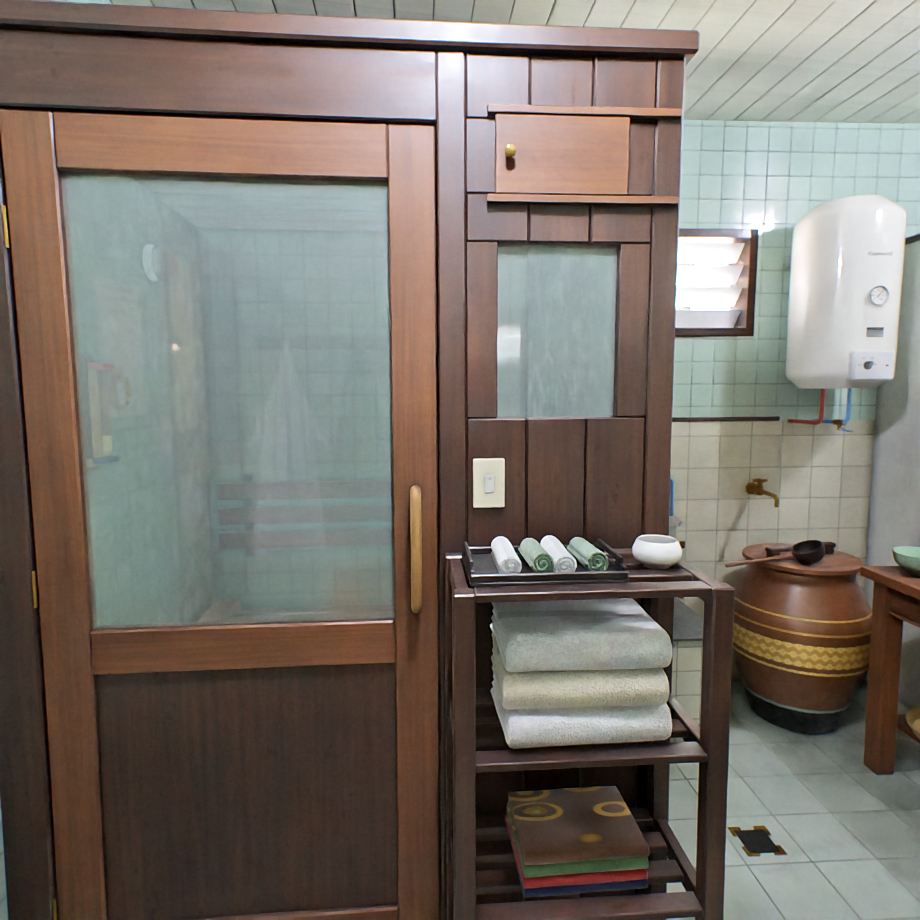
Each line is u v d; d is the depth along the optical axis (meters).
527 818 1.313
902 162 2.850
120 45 1.242
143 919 1.452
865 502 3.003
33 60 1.233
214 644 1.386
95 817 1.406
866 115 2.744
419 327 1.348
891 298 2.481
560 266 2.148
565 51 1.300
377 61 1.281
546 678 1.176
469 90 1.304
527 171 1.315
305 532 2.783
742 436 2.923
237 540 2.763
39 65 1.235
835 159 2.825
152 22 1.224
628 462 1.413
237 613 2.750
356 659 1.414
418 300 1.342
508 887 1.258
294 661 1.404
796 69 2.342
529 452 1.396
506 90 1.309
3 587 1.333
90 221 1.765
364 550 2.838
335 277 2.704
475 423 1.377
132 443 2.002
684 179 2.783
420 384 1.361
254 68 1.264
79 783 1.395
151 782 1.420
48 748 1.385
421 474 1.382
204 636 1.382
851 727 2.639
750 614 2.585
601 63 1.318
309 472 2.782
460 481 1.384
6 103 1.239
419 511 1.336
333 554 2.829
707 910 1.202
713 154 2.781
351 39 1.257
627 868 1.230
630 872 1.237
